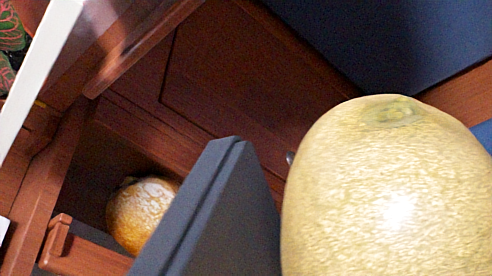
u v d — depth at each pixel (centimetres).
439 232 6.1
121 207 56.6
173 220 6.9
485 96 84.7
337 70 92.1
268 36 78.6
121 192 56.3
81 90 45.7
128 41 38.6
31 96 18.7
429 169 6.4
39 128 48.5
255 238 8.4
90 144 55.5
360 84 91.3
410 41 82.2
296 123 73.6
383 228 6.2
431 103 92.7
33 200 42.3
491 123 75.8
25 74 17.8
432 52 83.8
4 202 45.9
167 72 57.8
